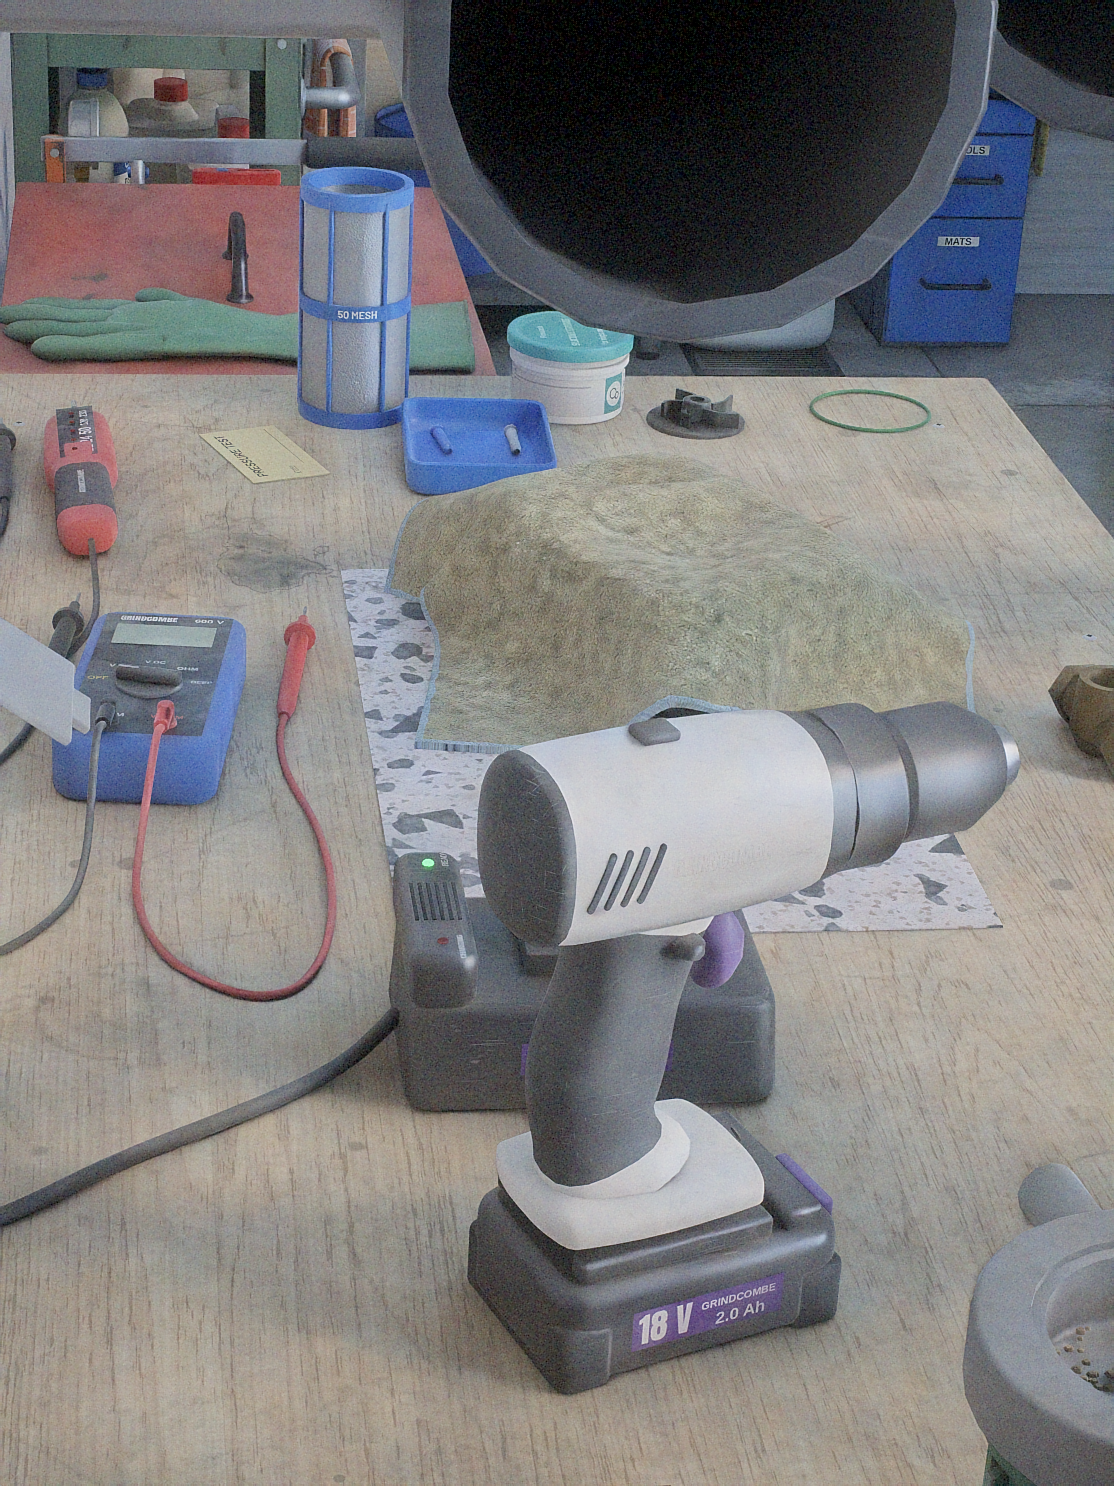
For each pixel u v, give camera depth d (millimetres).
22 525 1696
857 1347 1043
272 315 2146
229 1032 1212
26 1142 1133
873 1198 1126
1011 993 1271
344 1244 1083
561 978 984
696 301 126
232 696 1446
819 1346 1042
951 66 123
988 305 4965
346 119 3199
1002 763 1012
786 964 1284
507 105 152
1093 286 5321
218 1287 1056
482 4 176
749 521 1560
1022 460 1876
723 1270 1021
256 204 2457
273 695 1506
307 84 4346
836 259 126
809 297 126
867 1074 1206
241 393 1919
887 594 1520
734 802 950
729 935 997
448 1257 1079
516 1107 1165
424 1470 972
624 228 135
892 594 1523
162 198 2459
